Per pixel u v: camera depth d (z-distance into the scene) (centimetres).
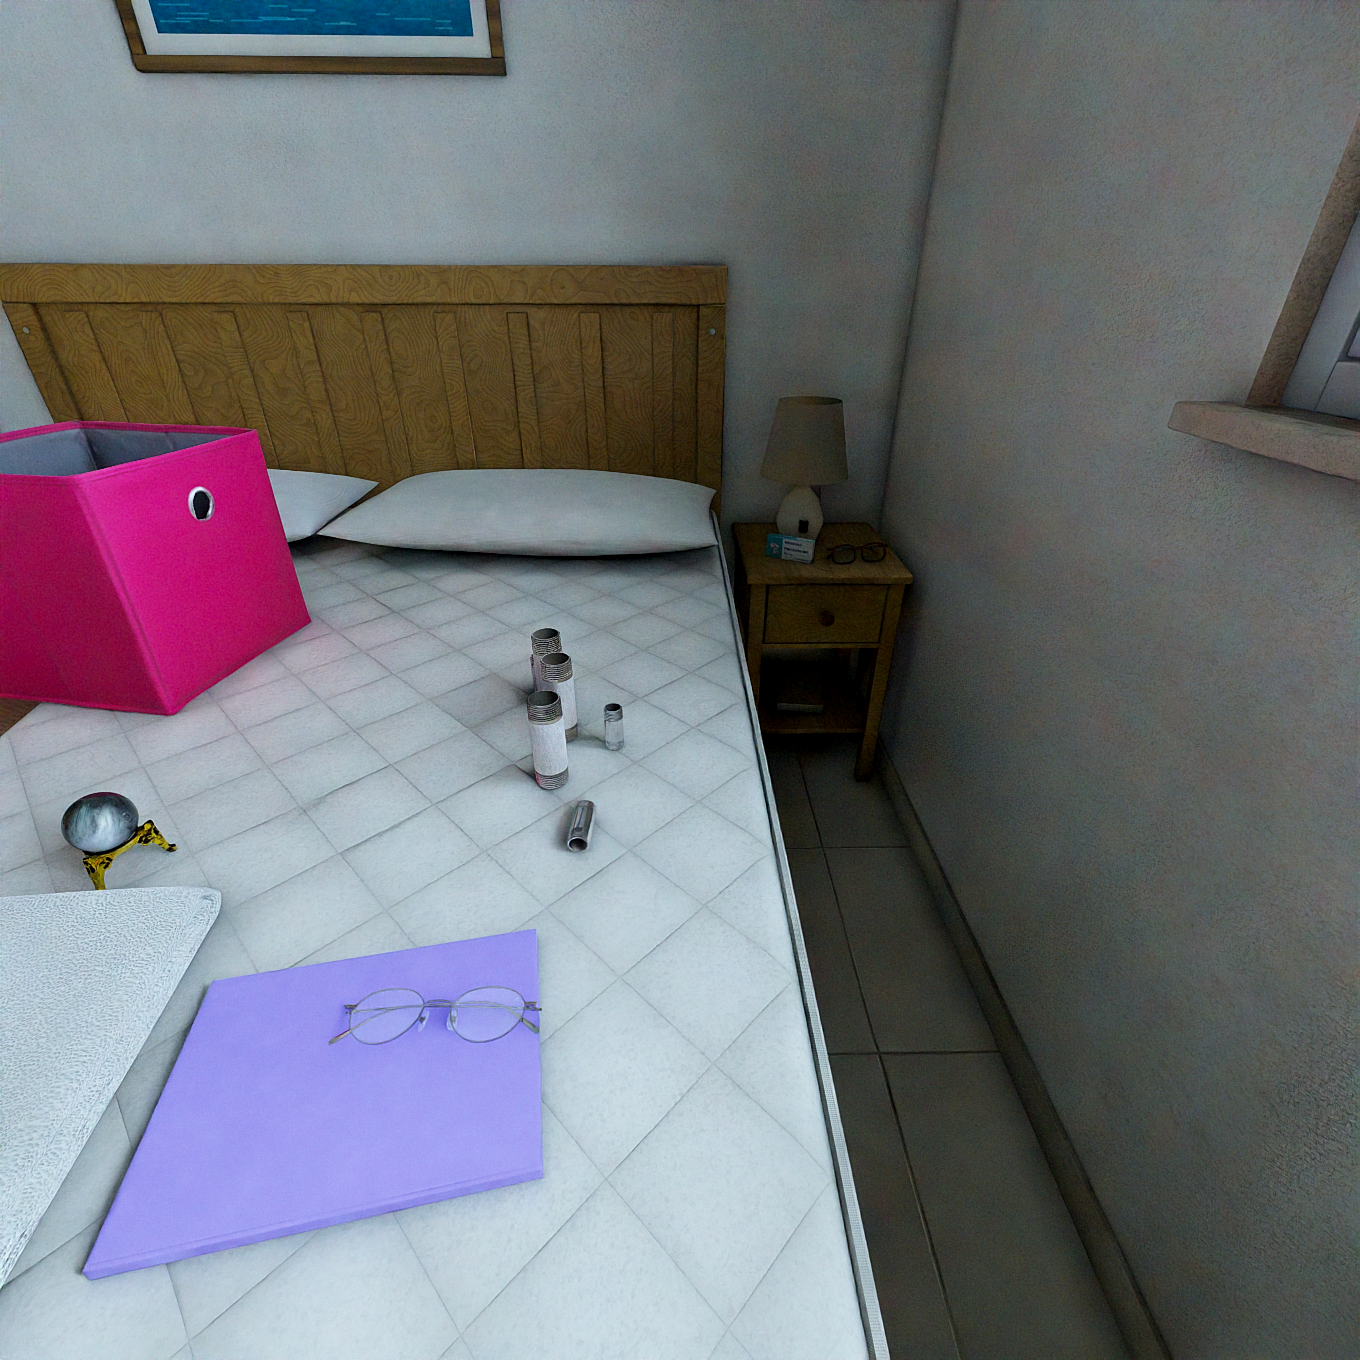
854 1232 37.0
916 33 122.6
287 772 70.8
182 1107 40.9
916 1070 103.7
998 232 106.4
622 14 120.6
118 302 139.3
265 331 143.3
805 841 146.5
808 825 150.9
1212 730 64.9
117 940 48.5
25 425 153.2
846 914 129.5
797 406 134.9
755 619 141.4
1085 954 85.2
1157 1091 72.7
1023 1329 77.9
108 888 57.1
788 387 152.2
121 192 132.1
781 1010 47.8
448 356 145.8
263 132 127.9
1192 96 66.8
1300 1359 56.2
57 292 138.0
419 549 131.1
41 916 50.1
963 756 120.6
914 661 144.6
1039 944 95.9
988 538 110.5
